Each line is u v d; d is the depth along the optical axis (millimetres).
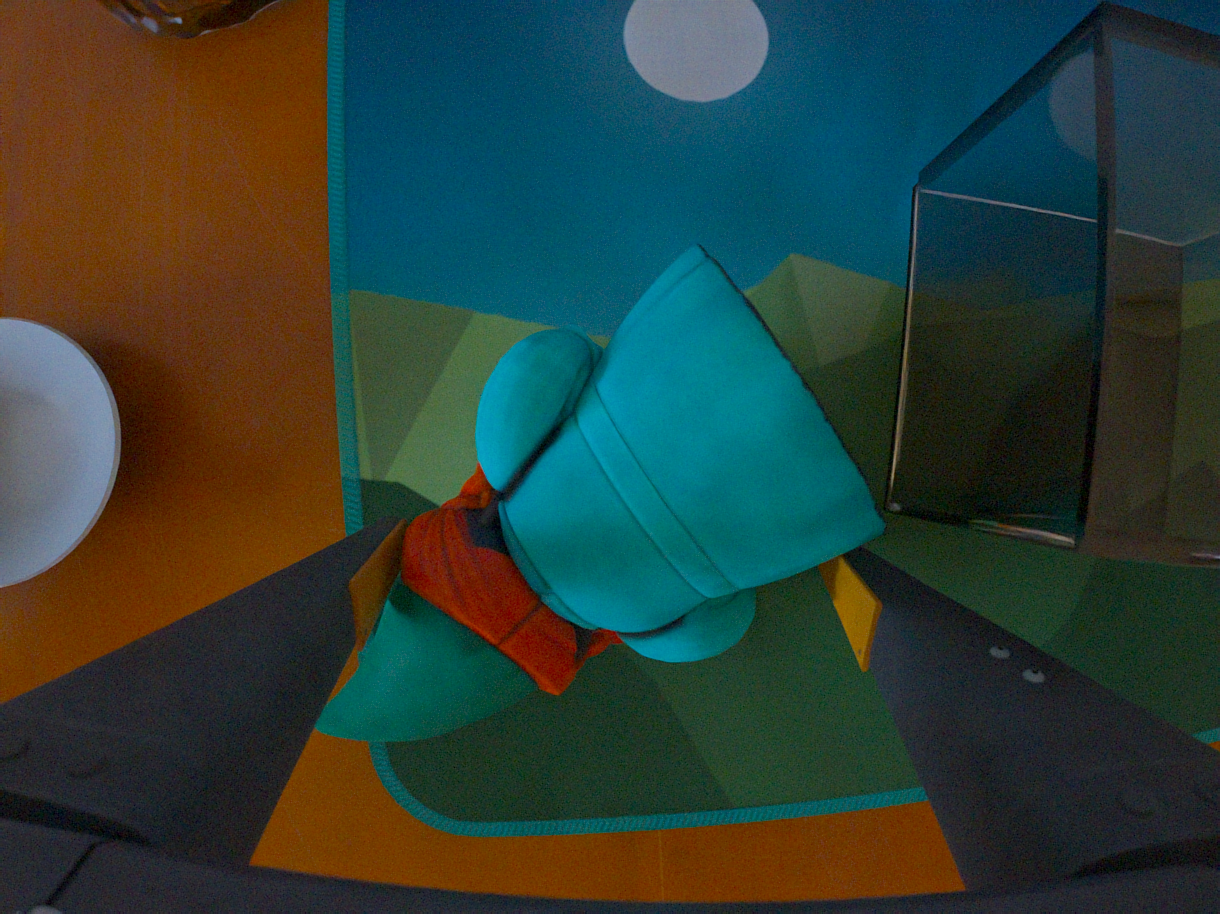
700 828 167
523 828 166
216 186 168
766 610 164
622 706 165
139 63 168
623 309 164
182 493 169
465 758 166
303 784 169
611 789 165
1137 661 161
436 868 168
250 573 169
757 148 162
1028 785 74
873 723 163
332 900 50
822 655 164
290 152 167
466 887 168
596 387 124
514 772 166
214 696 84
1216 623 161
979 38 160
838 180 162
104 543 170
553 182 164
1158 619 161
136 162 168
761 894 166
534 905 52
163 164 168
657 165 163
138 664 88
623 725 165
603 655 165
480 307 165
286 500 168
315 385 168
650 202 163
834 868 166
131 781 67
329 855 169
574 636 139
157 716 77
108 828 63
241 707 85
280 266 167
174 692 83
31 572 152
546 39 163
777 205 163
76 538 151
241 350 168
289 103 167
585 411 124
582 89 163
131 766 69
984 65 160
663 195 163
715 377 110
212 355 168
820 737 164
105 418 153
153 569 169
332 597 116
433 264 165
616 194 163
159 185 168
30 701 76
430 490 166
